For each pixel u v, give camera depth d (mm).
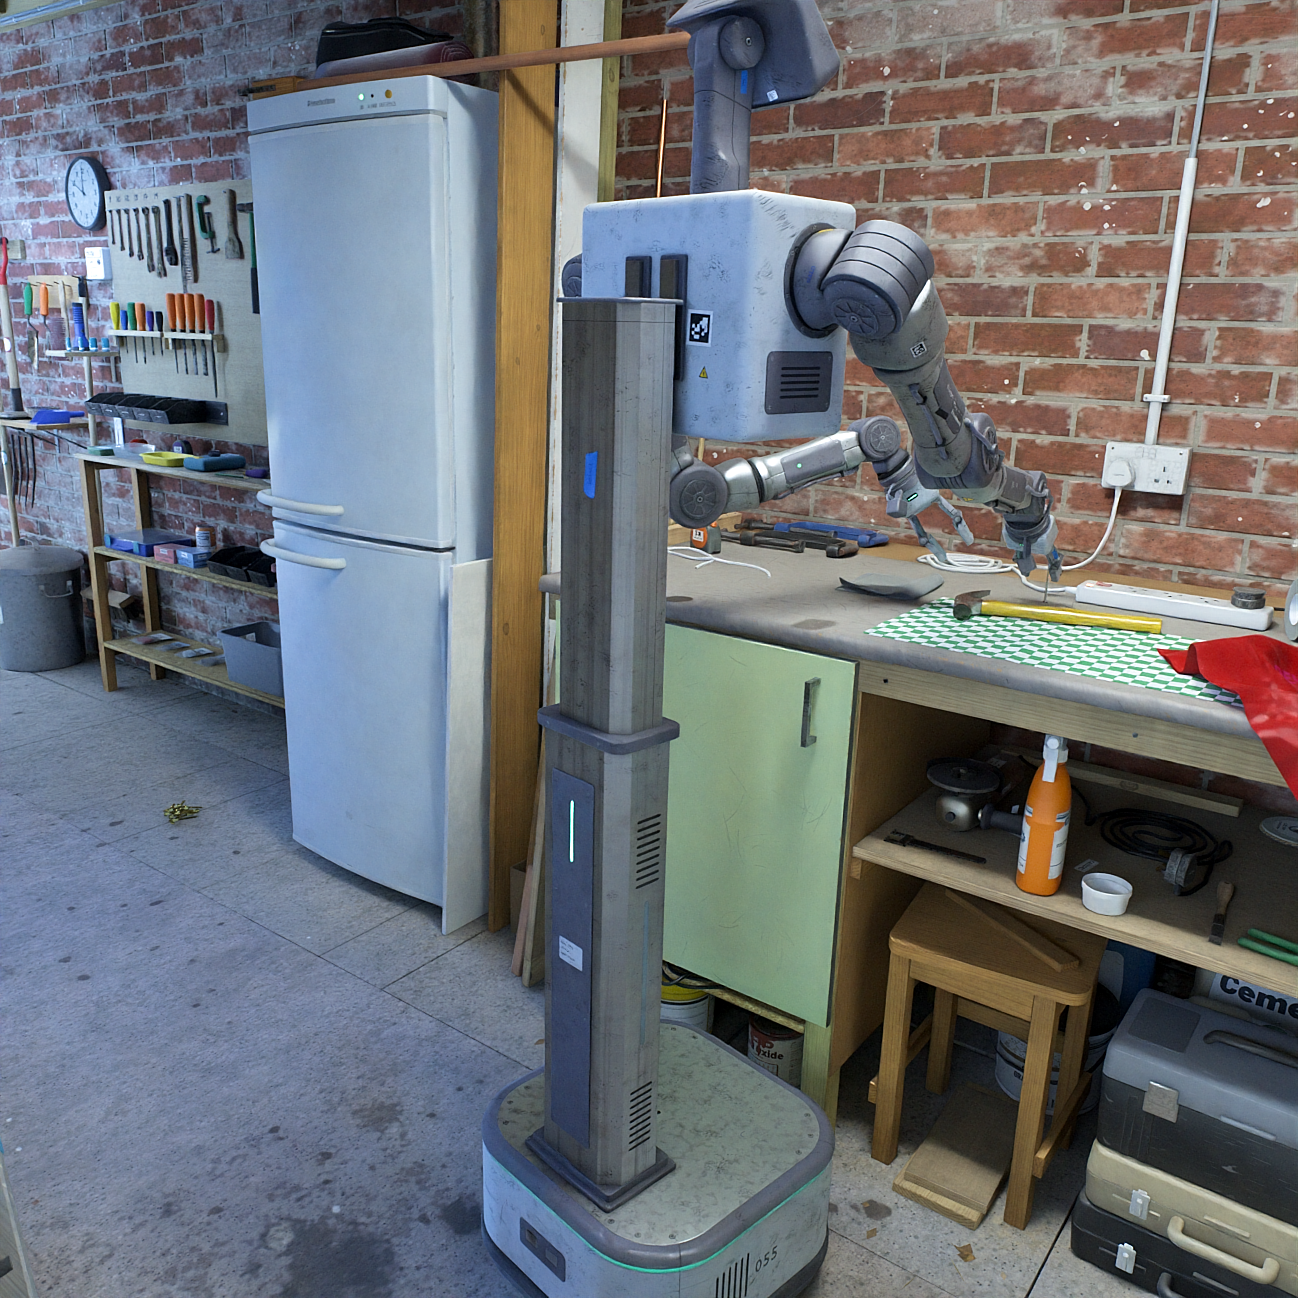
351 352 2457
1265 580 2073
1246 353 2015
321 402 2551
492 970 2521
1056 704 1553
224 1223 1801
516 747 2591
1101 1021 2071
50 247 4338
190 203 3694
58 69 4067
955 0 2188
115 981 2442
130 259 3965
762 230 1218
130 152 3901
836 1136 2031
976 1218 1825
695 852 1969
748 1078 1772
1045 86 2122
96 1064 2172
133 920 2688
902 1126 2061
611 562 1306
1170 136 2017
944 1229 1827
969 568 2204
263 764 3645
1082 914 1616
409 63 2284
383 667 2617
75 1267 1711
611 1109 1487
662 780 1398
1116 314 2130
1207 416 2071
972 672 1602
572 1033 1498
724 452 2710
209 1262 1726
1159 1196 1671
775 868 1873
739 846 1909
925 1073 2210
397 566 2522
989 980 1748
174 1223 1798
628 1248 1443
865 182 2368
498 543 2399
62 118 4111
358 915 2738
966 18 2182
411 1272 1717
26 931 2628
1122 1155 1708
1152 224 2061
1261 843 1859
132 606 4456
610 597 1318
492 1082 2150
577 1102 1517
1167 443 2123
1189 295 2050
